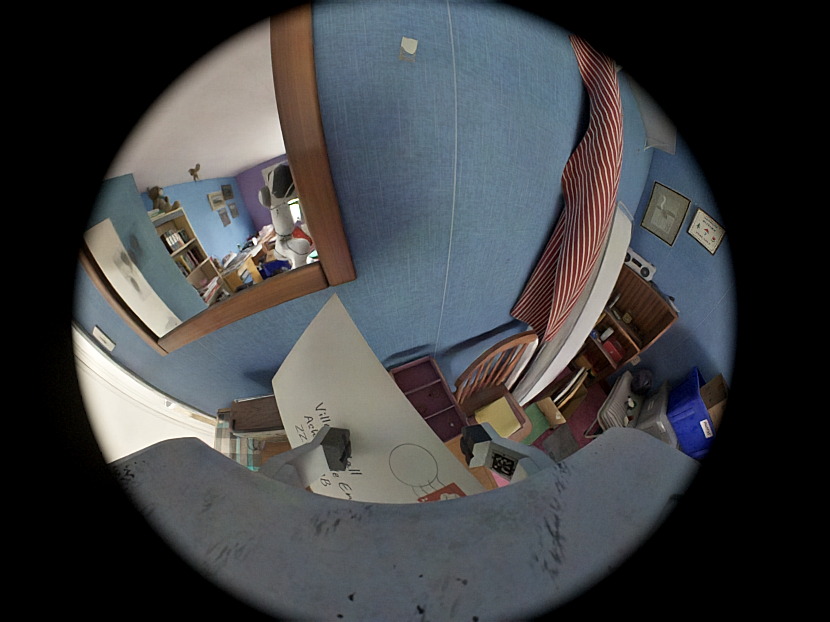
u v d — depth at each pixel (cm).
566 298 27.4
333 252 17.8
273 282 17.2
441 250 25.1
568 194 19.9
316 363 10.1
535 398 104.0
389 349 40.4
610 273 34.6
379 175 14.7
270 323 23.2
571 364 110.3
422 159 14.4
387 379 7.7
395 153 13.2
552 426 83.6
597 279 31.2
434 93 8.1
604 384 88.1
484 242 26.3
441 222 21.5
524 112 9.3
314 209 13.6
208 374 23.9
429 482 5.2
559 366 72.4
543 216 25.1
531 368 67.3
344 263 19.3
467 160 15.3
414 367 41.0
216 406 34.4
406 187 16.6
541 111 8.5
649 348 44.8
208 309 14.9
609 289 45.4
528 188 19.8
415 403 34.7
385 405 7.3
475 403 71.8
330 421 8.2
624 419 40.4
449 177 16.8
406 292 29.1
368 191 15.8
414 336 39.9
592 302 38.0
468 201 20.0
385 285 26.6
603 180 10.7
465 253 26.9
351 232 18.7
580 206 17.7
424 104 9.1
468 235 24.4
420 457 5.8
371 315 30.3
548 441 75.9
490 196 20.0
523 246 29.9
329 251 17.5
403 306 31.4
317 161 10.3
